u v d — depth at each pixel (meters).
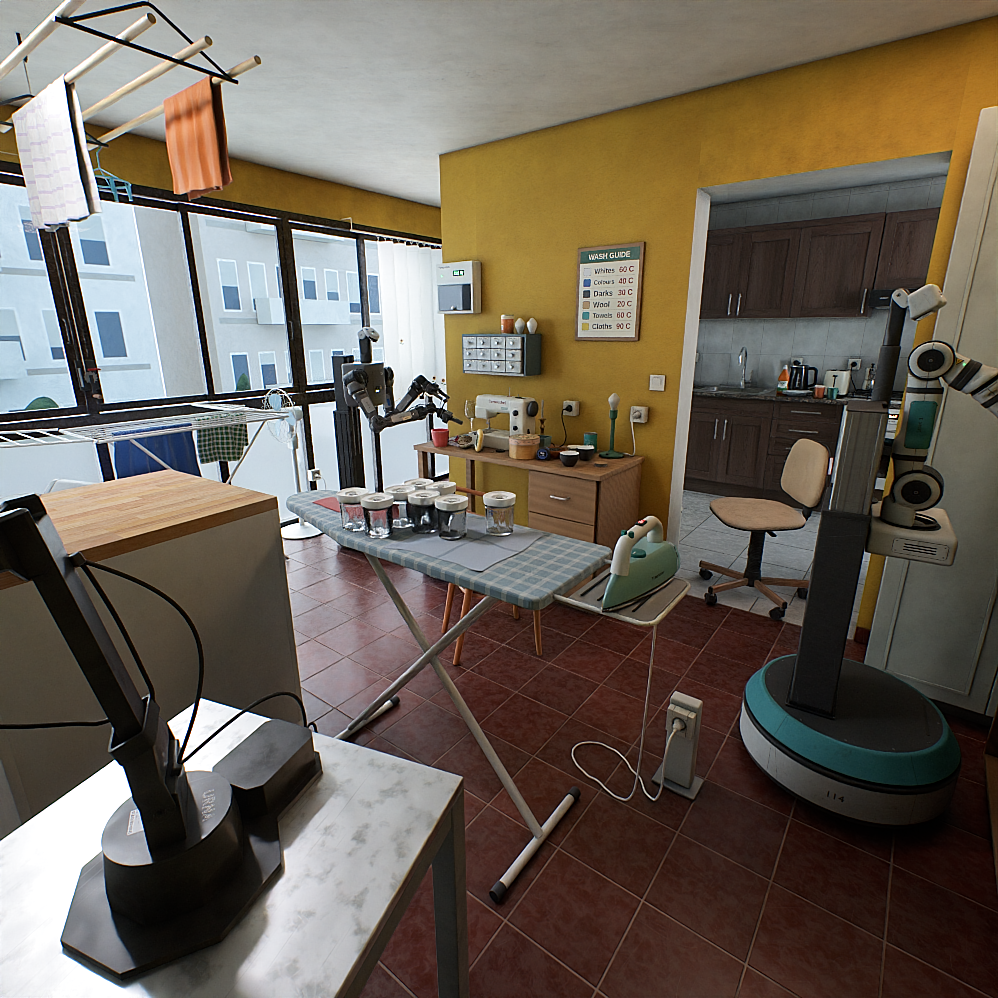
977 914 1.407
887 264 3.978
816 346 4.640
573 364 3.198
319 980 0.520
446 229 3.514
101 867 0.621
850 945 1.337
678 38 2.058
